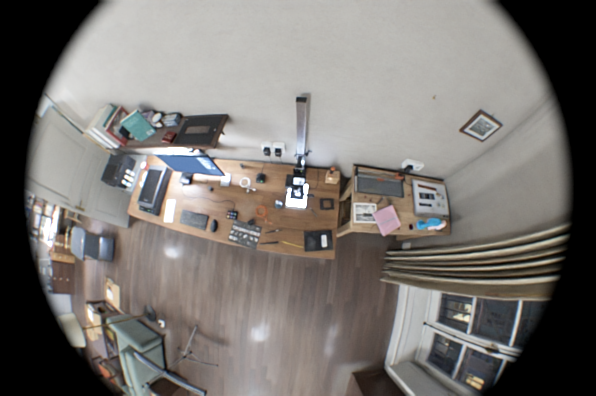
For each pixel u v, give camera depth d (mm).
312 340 1519
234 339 1496
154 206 1204
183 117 947
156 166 1322
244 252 1885
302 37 486
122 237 1858
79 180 1003
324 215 1293
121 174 1255
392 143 1009
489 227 704
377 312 1617
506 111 422
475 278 607
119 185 1241
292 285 1762
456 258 767
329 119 917
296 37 488
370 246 1905
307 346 1490
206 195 1346
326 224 1269
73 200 902
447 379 522
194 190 1361
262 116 953
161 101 800
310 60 584
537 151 311
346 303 1678
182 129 904
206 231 1242
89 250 1377
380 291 1710
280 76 678
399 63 504
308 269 1826
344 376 1300
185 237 1923
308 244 1209
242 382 1245
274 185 1376
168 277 1721
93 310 930
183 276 1744
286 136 1122
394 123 840
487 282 450
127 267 1698
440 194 1180
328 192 1356
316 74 649
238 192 1356
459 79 445
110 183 1226
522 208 437
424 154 1031
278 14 398
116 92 629
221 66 619
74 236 1132
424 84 552
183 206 1310
